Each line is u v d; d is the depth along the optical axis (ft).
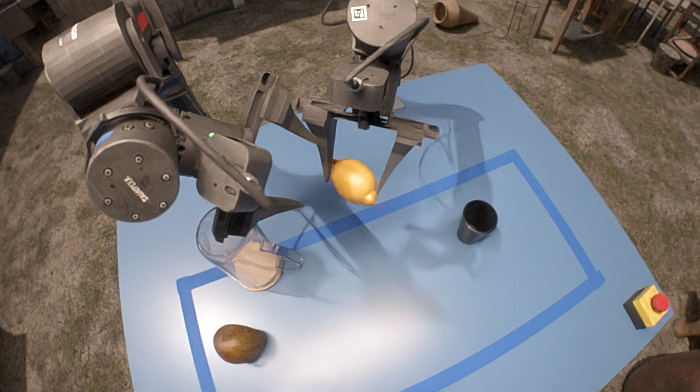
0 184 5.864
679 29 8.522
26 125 7.040
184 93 1.478
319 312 1.822
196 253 2.020
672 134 6.069
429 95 2.710
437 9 7.832
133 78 0.606
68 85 0.497
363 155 2.388
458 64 7.124
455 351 1.673
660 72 7.426
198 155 0.776
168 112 0.423
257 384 1.601
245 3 9.149
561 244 1.970
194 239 2.073
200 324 1.776
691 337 3.629
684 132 6.063
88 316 4.214
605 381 1.469
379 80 0.836
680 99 6.851
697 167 5.486
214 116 6.440
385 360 1.669
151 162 0.540
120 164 0.505
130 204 0.560
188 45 8.041
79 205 5.418
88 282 4.568
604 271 1.842
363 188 1.199
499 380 1.563
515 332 1.699
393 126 1.142
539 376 1.547
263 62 7.344
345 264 1.972
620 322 1.648
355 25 0.814
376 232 2.075
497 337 1.695
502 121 2.551
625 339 1.584
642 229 4.763
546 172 2.278
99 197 0.512
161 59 1.198
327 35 7.847
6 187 5.795
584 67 7.305
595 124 6.165
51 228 5.141
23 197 5.596
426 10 8.547
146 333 1.728
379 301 1.848
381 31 0.813
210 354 1.682
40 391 3.482
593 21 8.907
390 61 1.023
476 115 2.585
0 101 8.074
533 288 1.831
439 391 1.561
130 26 0.548
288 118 0.922
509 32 7.932
